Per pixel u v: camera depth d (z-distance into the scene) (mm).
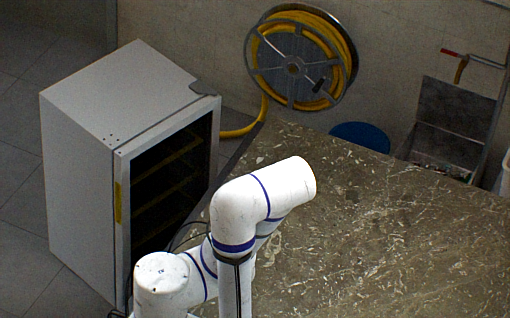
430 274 4100
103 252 4829
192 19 5666
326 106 5391
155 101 4606
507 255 4180
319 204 4299
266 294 3999
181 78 4707
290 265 4093
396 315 3968
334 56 5216
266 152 4468
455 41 5099
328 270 4087
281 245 4154
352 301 3999
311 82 5326
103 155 4472
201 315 3922
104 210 4662
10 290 5035
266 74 5419
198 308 3942
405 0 5087
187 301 3667
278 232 4195
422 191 4374
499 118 5237
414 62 5258
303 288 4026
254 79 5470
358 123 5512
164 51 5865
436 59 5197
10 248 5196
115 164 4440
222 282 3301
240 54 5666
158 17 5751
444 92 5278
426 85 5298
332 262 4113
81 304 5006
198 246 3751
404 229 4238
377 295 4023
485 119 5267
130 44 4833
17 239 5234
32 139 5671
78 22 6299
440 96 5300
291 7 5297
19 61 6057
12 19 6288
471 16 4991
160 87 4663
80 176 4673
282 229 4206
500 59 5054
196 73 5860
